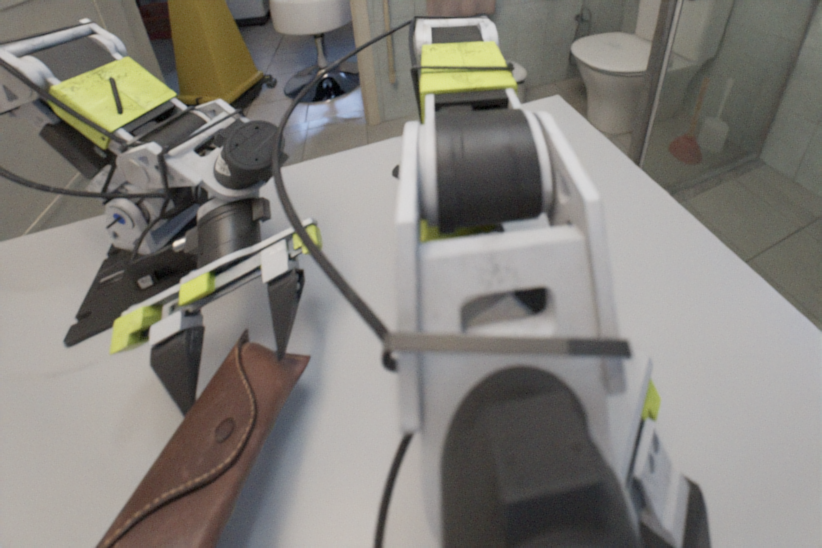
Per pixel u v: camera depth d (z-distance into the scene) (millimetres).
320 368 334
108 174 345
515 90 209
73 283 410
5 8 749
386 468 276
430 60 241
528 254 117
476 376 107
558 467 74
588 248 118
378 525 124
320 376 329
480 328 117
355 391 319
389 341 98
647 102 995
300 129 1652
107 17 1076
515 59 1892
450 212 135
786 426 297
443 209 135
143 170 317
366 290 401
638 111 1032
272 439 291
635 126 1051
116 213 359
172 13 1581
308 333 361
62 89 320
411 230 111
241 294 397
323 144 1550
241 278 313
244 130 332
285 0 1682
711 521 252
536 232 125
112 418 303
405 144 147
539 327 116
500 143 147
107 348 350
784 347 349
